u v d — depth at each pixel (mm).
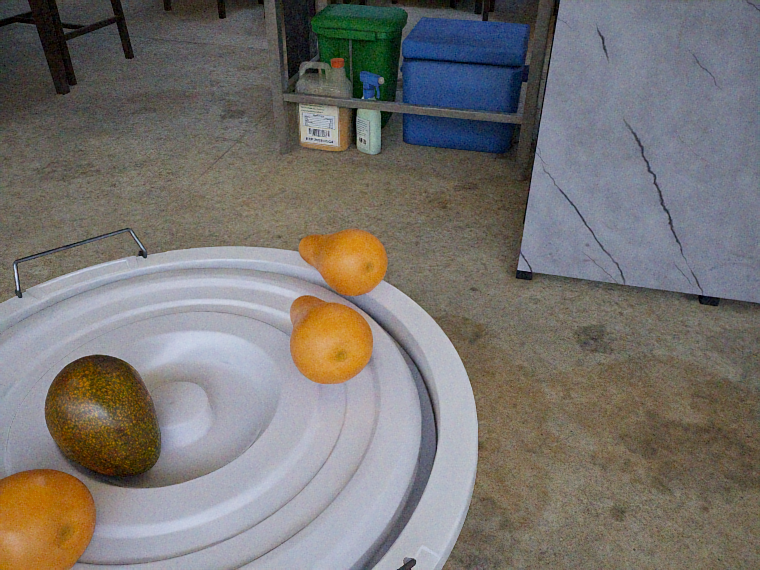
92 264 1709
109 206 1964
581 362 1420
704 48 1280
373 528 456
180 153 2281
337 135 2260
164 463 520
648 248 1534
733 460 1209
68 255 1743
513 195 2055
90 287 693
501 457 1205
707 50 1281
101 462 477
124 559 435
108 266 716
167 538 446
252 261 725
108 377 478
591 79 1357
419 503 470
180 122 2512
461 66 2167
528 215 1558
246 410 566
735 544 1071
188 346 615
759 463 1205
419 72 2207
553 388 1354
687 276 1550
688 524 1098
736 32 1254
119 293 660
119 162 2214
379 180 2131
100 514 453
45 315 628
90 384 471
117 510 456
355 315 537
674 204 1462
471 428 527
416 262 1735
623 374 1391
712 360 1432
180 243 1799
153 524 448
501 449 1220
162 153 2279
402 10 2386
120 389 478
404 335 637
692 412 1305
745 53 1269
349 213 1949
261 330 616
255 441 515
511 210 1975
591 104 1385
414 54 2178
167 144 2342
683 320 1545
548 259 1610
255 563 422
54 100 2677
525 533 1078
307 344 519
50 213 1924
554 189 1507
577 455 1212
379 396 546
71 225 1870
